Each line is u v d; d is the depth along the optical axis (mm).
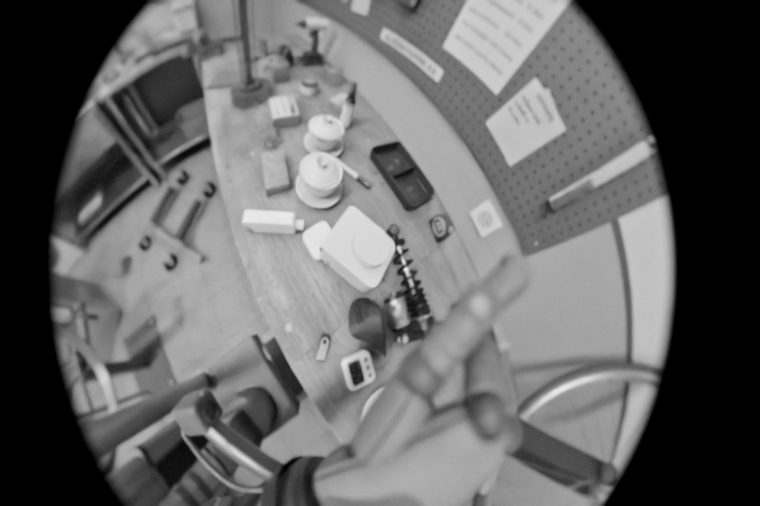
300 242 367
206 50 360
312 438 938
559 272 290
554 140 190
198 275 927
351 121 518
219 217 1064
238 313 987
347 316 364
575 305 262
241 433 245
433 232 500
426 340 55
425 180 521
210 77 376
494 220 414
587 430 209
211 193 1051
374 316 321
